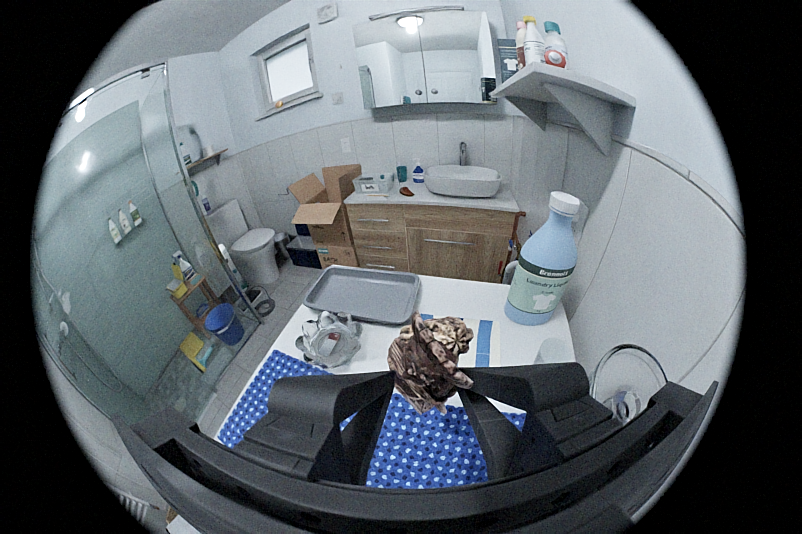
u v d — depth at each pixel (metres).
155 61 0.293
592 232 0.347
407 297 0.483
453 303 0.457
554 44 0.192
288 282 1.961
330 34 0.958
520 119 0.879
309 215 1.422
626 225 0.223
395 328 0.425
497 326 0.390
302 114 1.431
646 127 0.117
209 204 1.650
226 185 1.797
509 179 1.304
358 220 1.354
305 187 1.588
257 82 1.341
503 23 0.642
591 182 0.335
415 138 1.347
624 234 0.230
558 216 0.262
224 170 1.729
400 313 0.450
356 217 1.397
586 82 0.152
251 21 0.813
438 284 0.508
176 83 0.841
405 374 0.093
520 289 0.347
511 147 1.168
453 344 0.085
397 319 0.408
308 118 1.444
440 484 0.192
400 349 0.119
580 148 0.358
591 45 0.144
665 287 0.123
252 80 1.282
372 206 1.313
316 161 1.667
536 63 0.173
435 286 0.504
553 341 0.337
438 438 0.249
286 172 1.814
